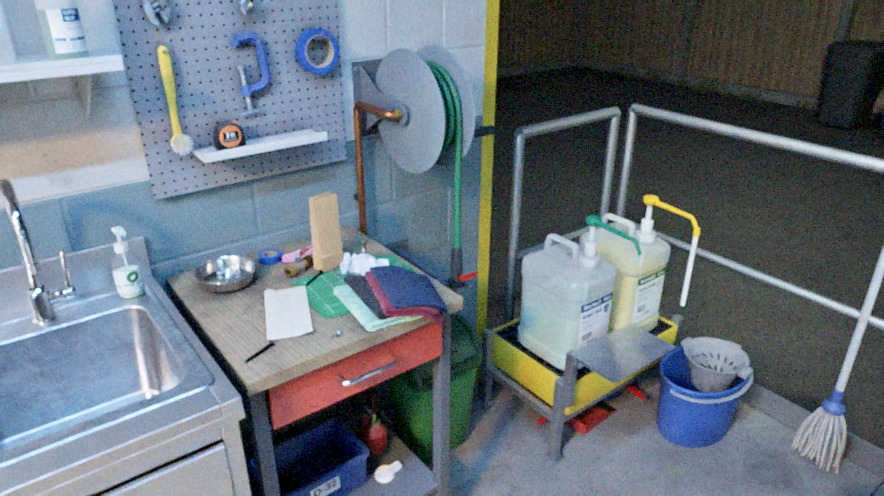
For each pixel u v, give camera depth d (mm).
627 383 2367
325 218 1645
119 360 1511
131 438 1093
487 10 2000
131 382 1545
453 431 2238
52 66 1184
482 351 2169
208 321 1466
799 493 2106
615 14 11541
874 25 8403
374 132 1899
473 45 2021
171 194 1576
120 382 1528
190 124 1545
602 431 2370
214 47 1517
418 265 2006
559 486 2131
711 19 10135
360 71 1794
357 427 2067
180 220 1638
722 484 2140
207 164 1605
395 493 1821
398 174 2015
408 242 2141
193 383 1225
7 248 1420
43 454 1058
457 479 2158
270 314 1485
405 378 2056
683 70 10661
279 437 2025
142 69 1438
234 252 1762
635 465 2217
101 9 1371
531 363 2237
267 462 1412
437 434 1769
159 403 1170
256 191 1739
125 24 1387
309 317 1476
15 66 1149
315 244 1673
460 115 1657
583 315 2098
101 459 1064
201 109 1549
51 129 1392
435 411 1743
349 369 1447
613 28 11653
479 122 2148
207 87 1539
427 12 1873
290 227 1846
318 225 1635
